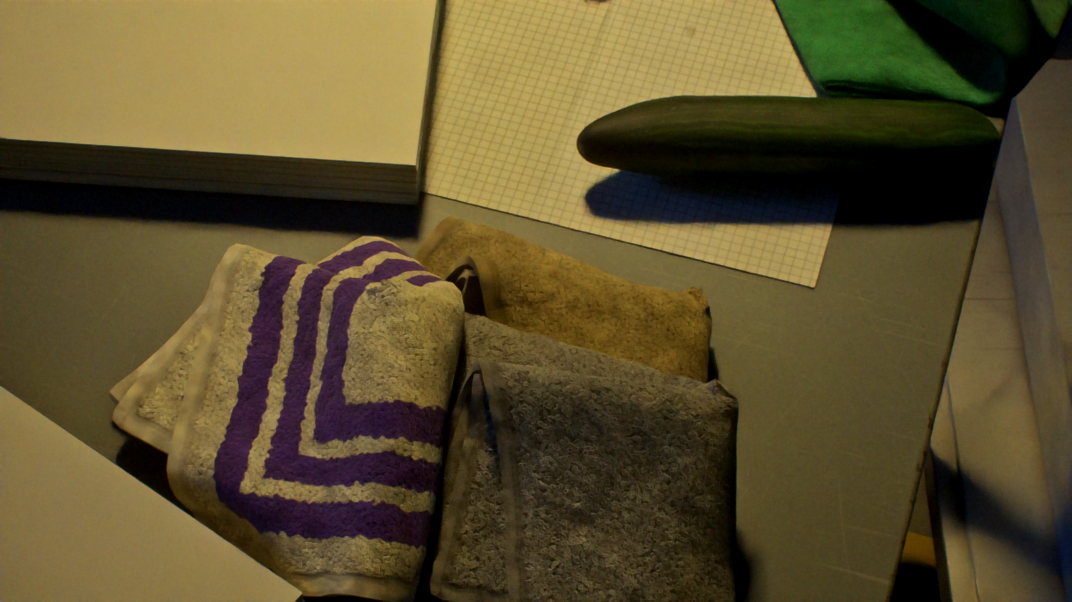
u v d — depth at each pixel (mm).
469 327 1036
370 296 1009
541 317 1045
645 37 1199
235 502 1007
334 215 1132
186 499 1025
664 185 1143
